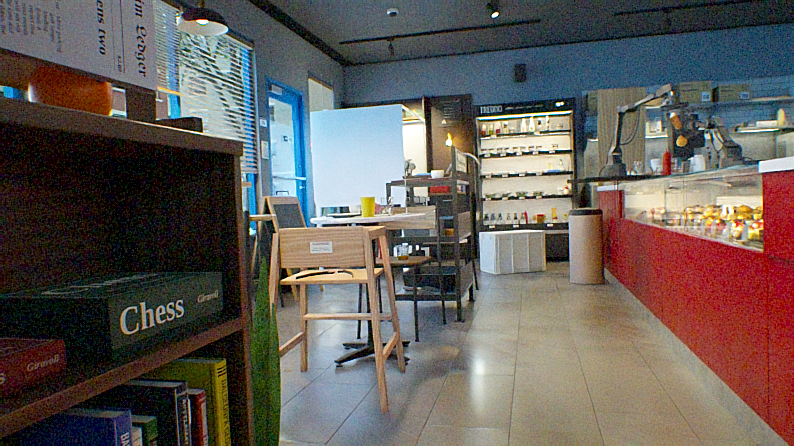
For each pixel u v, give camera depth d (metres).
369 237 2.182
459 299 3.650
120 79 0.710
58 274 0.813
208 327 0.801
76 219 0.849
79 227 0.855
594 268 4.916
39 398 0.515
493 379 2.465
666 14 6.194
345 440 1.892
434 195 7.472
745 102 6.568
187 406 0.759
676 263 2.632
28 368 0.544
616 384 2.330
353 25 6.178
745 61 6.784
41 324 0.652
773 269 1.564
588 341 3.029
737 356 1.864
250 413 0.892
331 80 7.309
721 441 1.753
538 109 6.737
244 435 0.888
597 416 2.002
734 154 3.268
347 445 1.852
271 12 5.647
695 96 6.678
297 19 5.897
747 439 1.757
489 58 7.519
